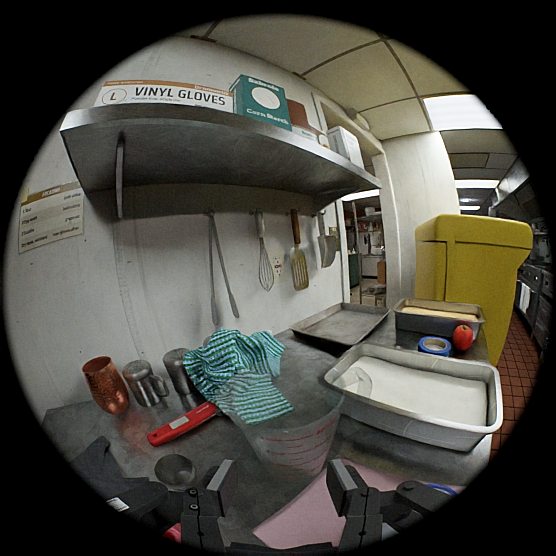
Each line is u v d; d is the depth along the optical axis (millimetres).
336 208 877
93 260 311
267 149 339
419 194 1346
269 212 632
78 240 277
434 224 691
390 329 562
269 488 155
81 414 213
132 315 384
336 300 928
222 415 304
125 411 274
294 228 653
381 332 555
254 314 624
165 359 353
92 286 313
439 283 723
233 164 391
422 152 1166
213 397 334
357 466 168
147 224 393
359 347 388
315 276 809
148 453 187
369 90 714
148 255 405
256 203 596
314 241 791
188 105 181
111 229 333
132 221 367
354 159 563
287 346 564
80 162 159
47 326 220
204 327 516
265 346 406
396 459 159
